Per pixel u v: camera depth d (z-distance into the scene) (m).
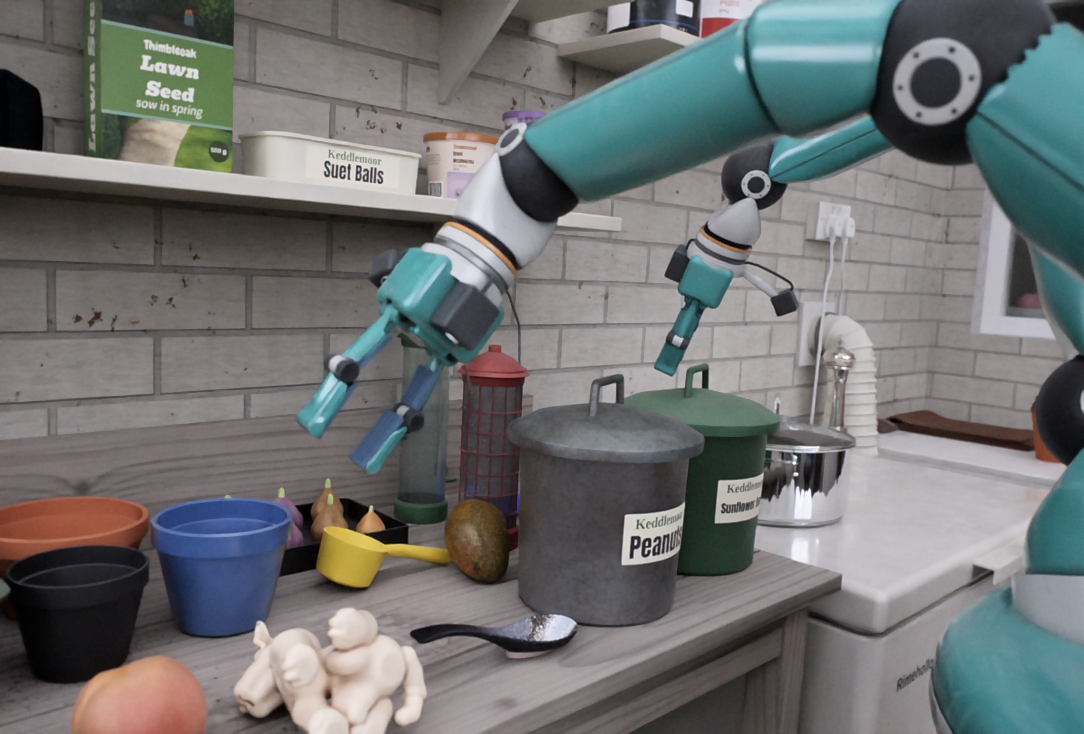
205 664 0.751
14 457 0.916
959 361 2.548
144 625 0.823
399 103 1.235
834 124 0.482
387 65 1.214
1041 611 0.716
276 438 1.121
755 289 1.920
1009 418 2.460
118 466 0.990
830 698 1.145
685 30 1.371
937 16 0.428
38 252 0.943
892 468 1.833
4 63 0.902
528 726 0.704
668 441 0.853
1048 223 0.428
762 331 1.960
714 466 1.008
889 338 2.413
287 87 1.117
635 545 0.858
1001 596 0.781
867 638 1.113
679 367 1.761
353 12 1.169
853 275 2.226
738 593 0.981
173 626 0.823
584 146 0.577
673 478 0.873
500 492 1.070
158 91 0.885
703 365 1.091
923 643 1.204
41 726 0.642
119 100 0.863
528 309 1.454
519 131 0.627
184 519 0.861
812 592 1.016
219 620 0.796
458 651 0.800
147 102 0.879
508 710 0.698
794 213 1.996
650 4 1.355
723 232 0.979
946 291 2.566
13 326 0.935
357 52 1.180
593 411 0.884
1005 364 2.461
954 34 0.421
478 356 1.073
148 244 1.021
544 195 0.625
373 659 0.629
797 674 1.076
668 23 1.358
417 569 1.007
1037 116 0.412
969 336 2.526
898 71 0.439
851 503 1.526
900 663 1.155
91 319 0.988
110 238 0.992
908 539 1.328
